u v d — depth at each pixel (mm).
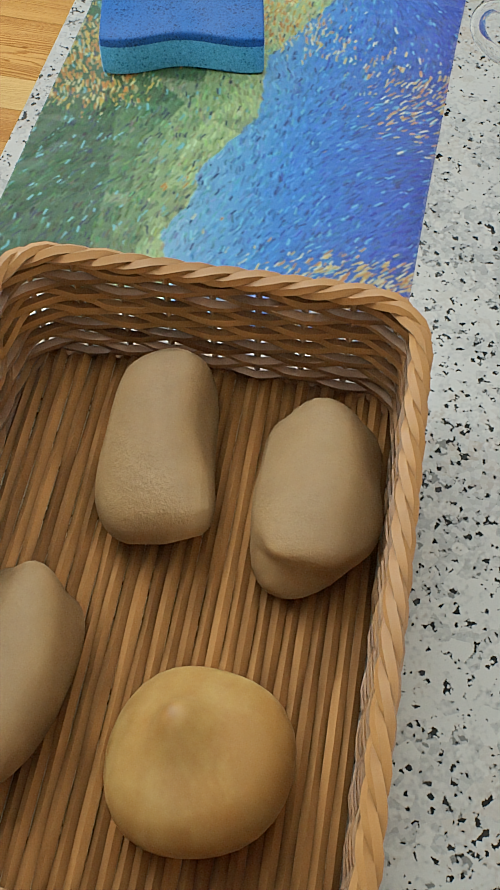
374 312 450
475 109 618
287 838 403
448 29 653
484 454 497
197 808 361
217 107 616
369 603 452
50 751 421
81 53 640
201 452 450
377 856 328
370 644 424
